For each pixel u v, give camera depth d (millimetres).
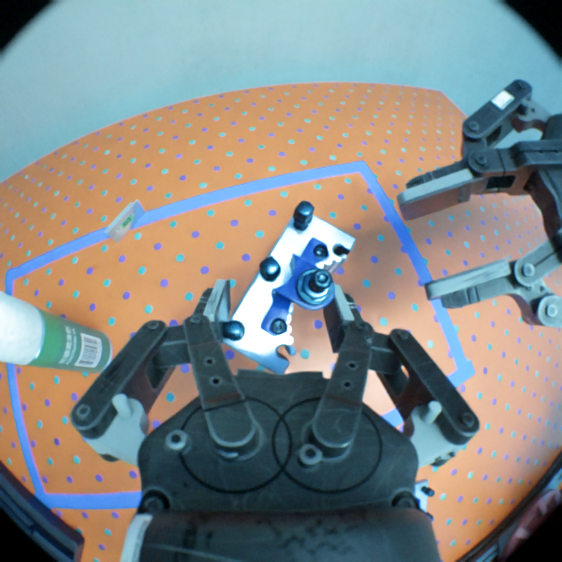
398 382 106
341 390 74
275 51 518
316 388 82
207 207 407
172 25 366
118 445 61
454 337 358
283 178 438
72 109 435
